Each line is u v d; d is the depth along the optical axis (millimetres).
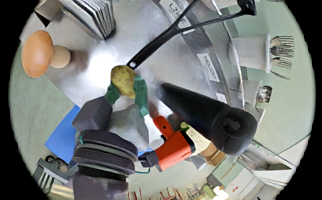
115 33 184
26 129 434
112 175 50
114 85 188
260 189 1635
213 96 398
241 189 2376
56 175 121
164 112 306
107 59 196
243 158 2159
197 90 342
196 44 239
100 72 197
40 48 52
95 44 172
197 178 3372
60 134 274
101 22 109
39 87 530
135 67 213
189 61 292
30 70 50
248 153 1428
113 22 149
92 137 58
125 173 59
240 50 189
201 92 355
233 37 229
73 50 151
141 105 113
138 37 210
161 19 217
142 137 85
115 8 160
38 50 51
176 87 218
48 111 640
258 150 1039
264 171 961
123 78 182
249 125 71
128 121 77
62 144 284
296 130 170
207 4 150
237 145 71
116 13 167
